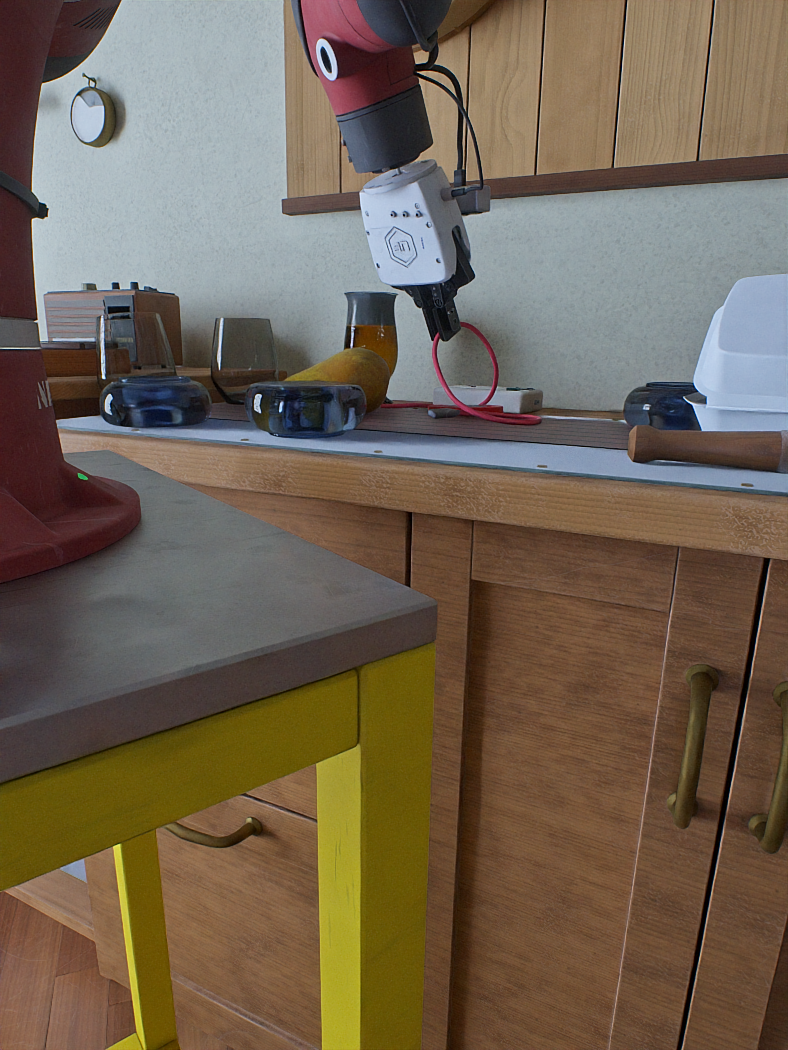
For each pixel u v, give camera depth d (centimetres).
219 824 69.5
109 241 124.8
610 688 48.3
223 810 68.7
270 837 66.5
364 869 23.3
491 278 95.6
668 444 46.2
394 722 22.6
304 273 108.5
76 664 17.7
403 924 25.2
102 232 125.1
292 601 22.3
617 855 51.1
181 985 79.4
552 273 91.8
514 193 89.2
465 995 61.0
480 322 97.8
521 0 84.2
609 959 53.5
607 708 48.7
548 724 51.1
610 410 92.6
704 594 43.2
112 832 17.3
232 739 18.9
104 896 82.2
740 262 81.9
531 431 64.5
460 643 52.0
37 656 18.1
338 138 98.9
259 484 53.3
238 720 18.9
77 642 19.0
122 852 58.3
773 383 48.2
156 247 120.3
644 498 40.7
